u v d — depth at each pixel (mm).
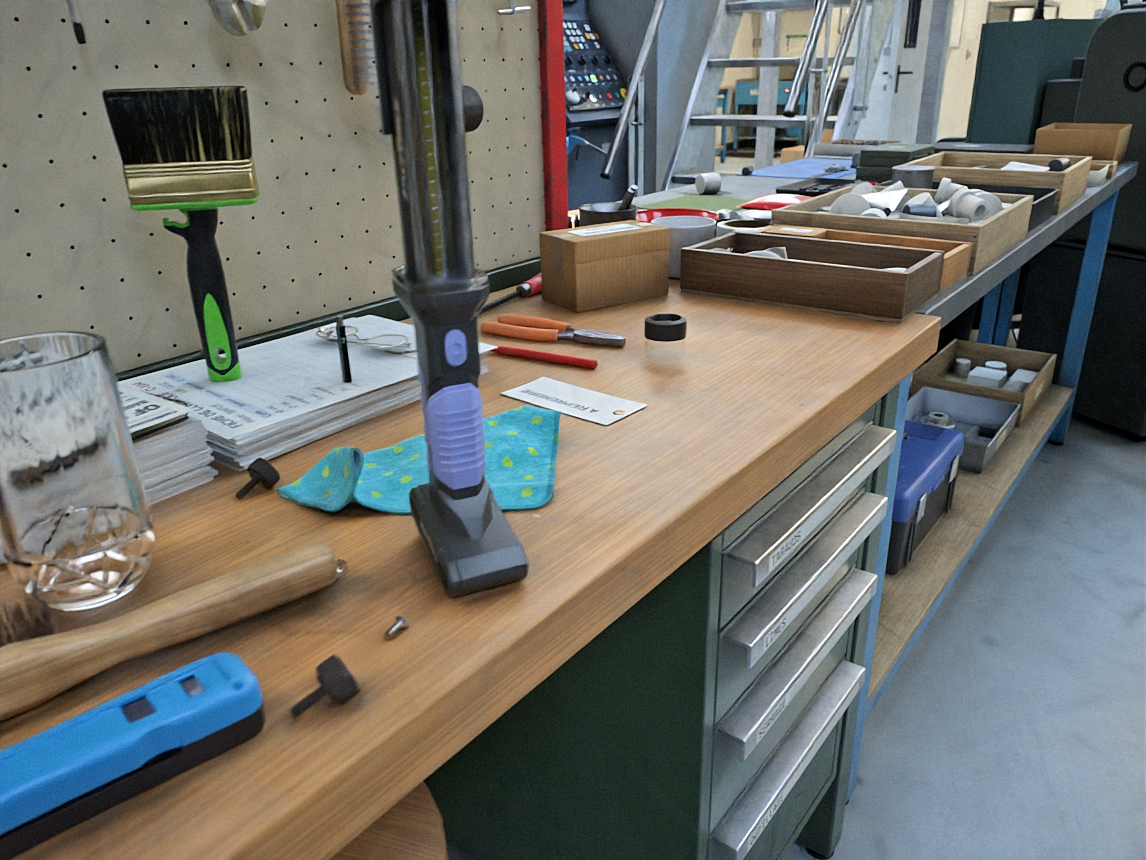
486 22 1146
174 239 877
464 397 508
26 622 459
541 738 987
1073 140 2309
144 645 458
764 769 992
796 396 816
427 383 505
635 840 942
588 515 611
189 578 547
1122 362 2741
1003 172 1715
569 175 3770
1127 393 2746
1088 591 2015
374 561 561
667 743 861
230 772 395
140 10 804
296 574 501
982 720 1633
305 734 416
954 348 2815
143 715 385
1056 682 1727
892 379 946
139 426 613
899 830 1406
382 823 692
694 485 650
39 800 352
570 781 980
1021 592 2017
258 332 976
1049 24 2815
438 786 1163
